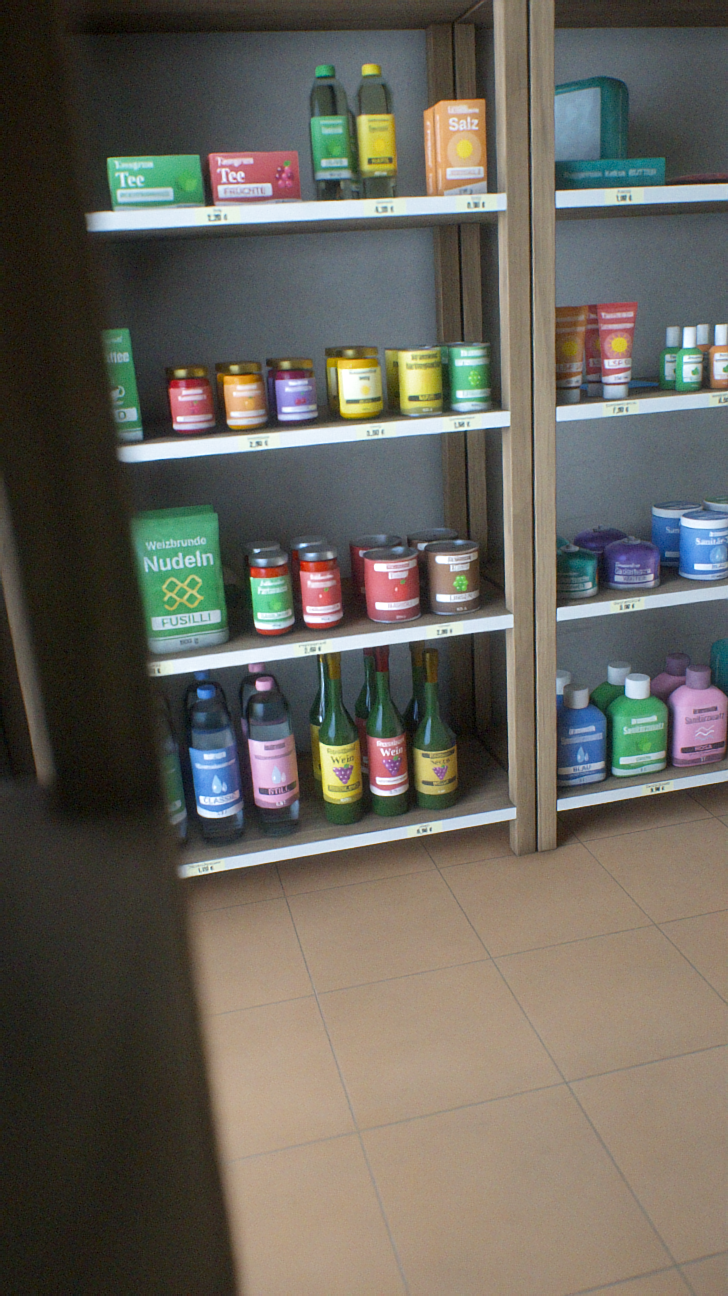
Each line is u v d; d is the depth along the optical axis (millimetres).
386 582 1808
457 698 2268
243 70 1840
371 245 1984
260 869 2017
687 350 1814
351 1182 1284
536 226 1640
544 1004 1582
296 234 1946
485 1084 1429
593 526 2275
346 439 1673
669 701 2064
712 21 1948
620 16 1870
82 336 284
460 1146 1327
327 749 1892
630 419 2219
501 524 2223
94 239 278
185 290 1930
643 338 2170
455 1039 1520
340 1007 1606
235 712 2211
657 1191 1241
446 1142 1335
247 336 1981
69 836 315
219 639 1767
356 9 1715
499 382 2126
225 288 1945
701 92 2042
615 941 1722
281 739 1849
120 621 311
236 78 1841
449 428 1708
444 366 1809
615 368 1788
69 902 279
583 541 2043
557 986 1621
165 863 296
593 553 1919
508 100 1572
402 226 1915
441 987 1637
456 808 1974
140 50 1793
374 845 2078
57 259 277
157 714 323
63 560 302
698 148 2074
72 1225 179
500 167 1621
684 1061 1446
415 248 2005
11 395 285
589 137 1769
